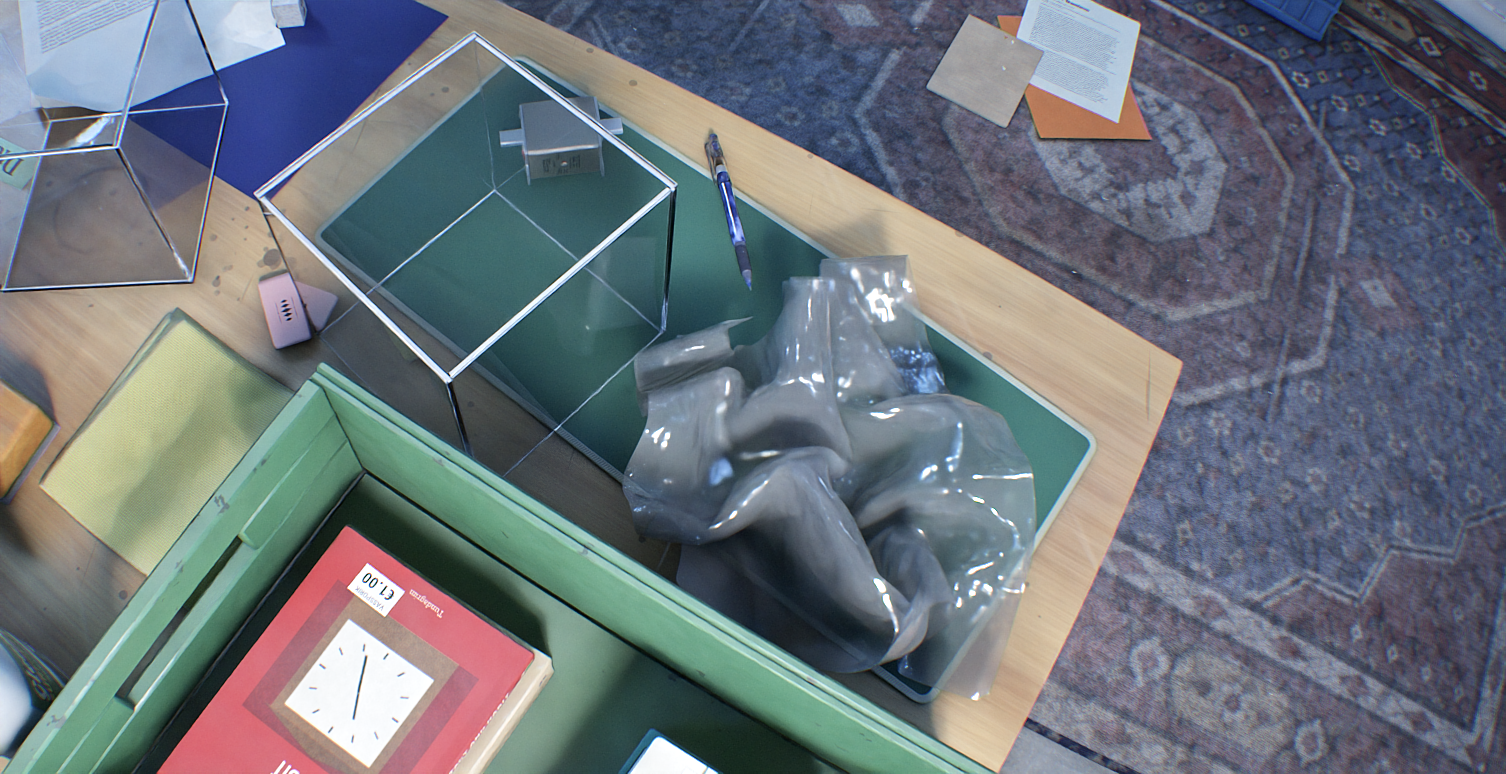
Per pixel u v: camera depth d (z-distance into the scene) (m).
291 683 0.561
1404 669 1.318
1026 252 1.650
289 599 0.582
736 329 0.719
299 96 0.815
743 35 1.851
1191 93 1.816
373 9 0.857
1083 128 1.766
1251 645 1.353
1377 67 1.879
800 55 1.830
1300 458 1.484
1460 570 1.384
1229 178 1.727
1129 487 0.668
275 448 0.555
